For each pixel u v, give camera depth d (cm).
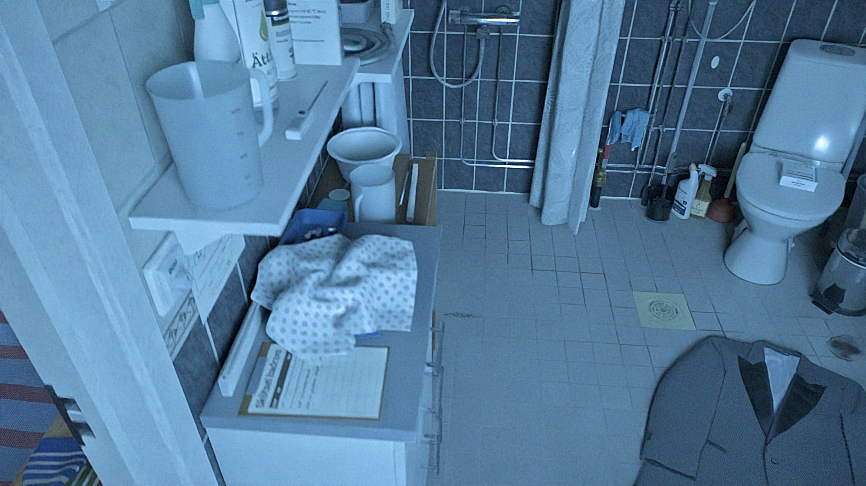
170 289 83.1
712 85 265.5
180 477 93.5
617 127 270.4
